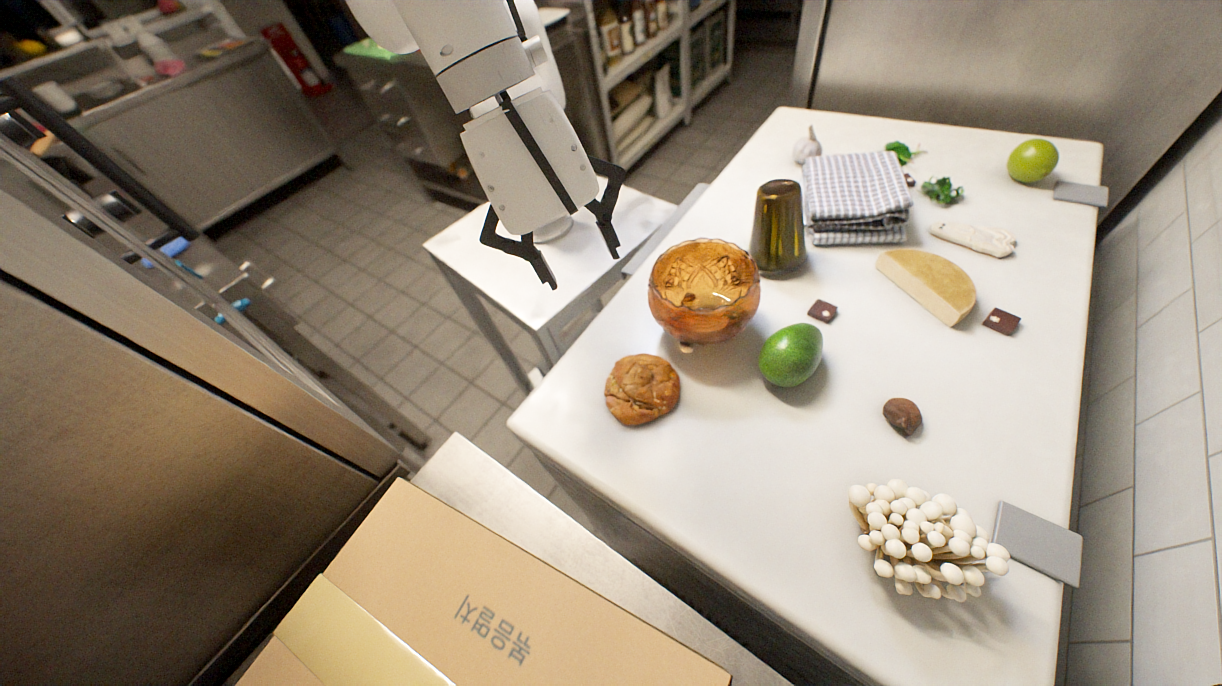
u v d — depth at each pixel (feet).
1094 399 2.268
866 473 1.476
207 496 1.213
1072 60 2.397
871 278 2.021
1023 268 1.914
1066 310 1.747
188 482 1.161
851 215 2.061
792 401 1.690
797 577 1.318
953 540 1.110
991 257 1.983
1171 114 2.331
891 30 2.751
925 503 1.203
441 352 6.046
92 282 0.889
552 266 2.831
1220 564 1.310
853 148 2.720
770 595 1.302
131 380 0.989
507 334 6.058
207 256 3.205
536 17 2.193
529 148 1.128
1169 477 1.618
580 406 1.836
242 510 1.308
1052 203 2.136
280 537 1.446
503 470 1.706
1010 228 2.077
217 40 8.986
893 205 1.987
